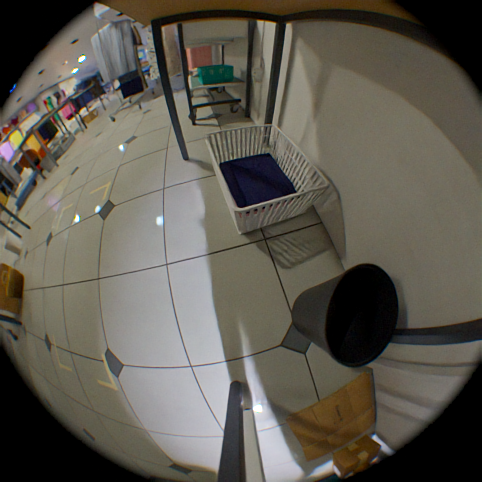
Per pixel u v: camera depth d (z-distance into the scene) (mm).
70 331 301
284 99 582
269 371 367
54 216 600
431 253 176
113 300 438
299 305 405
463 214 81
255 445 99
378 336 220
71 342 271
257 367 376
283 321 455
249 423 199
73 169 861
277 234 605
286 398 305
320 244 590
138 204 652
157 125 1057
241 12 164
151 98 1657
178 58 1159
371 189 344
